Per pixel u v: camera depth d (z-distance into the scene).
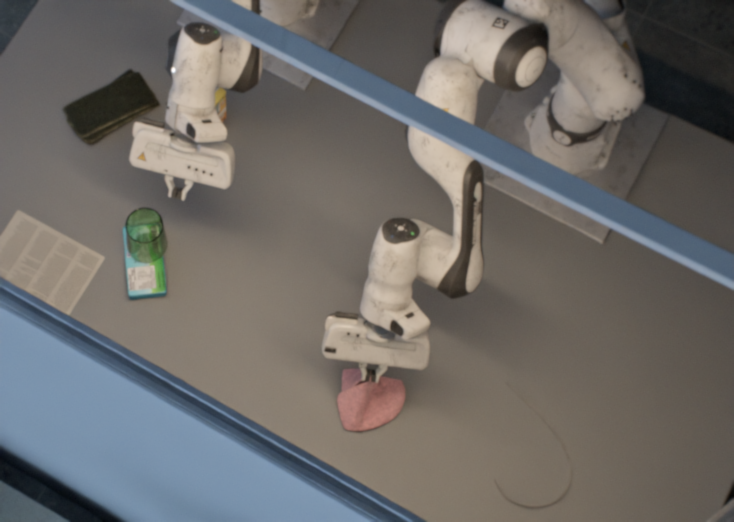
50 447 2.446
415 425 2.822
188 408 1.820
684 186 3.010
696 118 3.923
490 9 2.483
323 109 3.076
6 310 1.867
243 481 1.939
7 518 2.602
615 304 2.915
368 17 3.158
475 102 2.494
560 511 2.762
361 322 2.692
